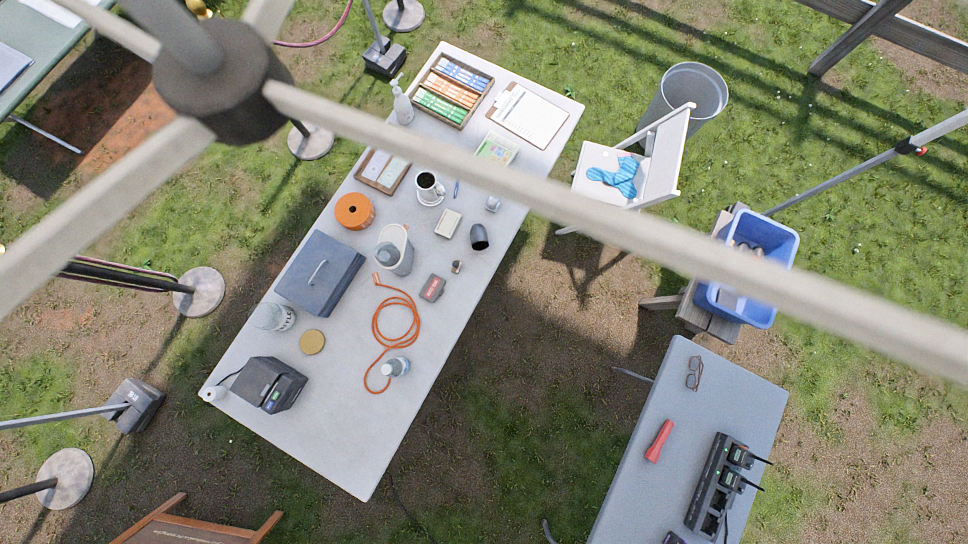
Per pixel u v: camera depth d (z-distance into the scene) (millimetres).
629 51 2503
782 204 1839
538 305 2088
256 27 275
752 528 1821
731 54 2500
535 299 2096
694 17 2575
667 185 1436
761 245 1698
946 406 1958
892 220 2214
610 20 2566
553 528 1822
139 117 2378
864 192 2258
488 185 206
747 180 2275
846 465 1889
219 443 1912
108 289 2106
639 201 1551
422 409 1955
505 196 208
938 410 1953
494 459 1897
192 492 1856
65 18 2050
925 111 2399
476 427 1934
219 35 257
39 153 2316
